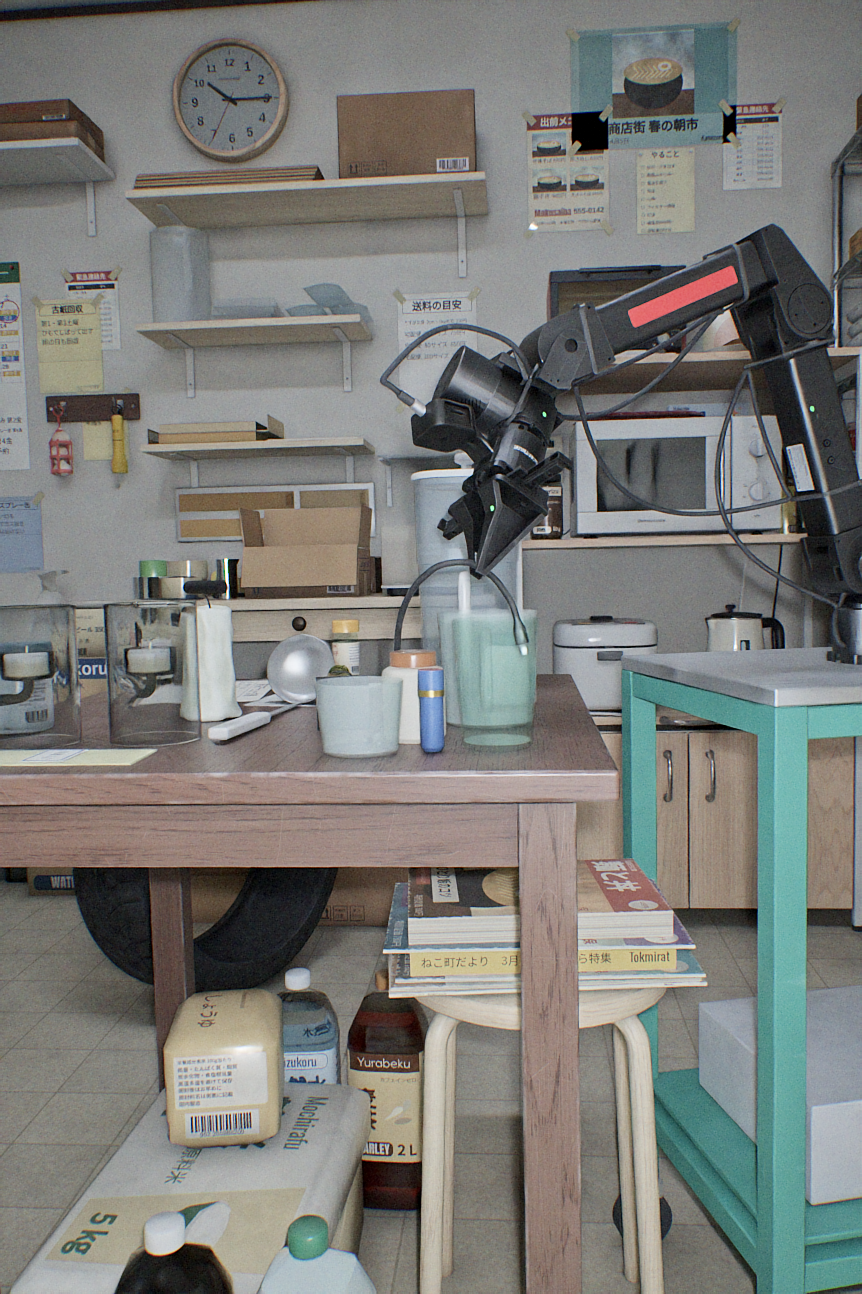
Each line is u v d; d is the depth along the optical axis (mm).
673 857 2385
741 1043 1144
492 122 2721
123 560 2893
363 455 2818
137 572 2893
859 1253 967
